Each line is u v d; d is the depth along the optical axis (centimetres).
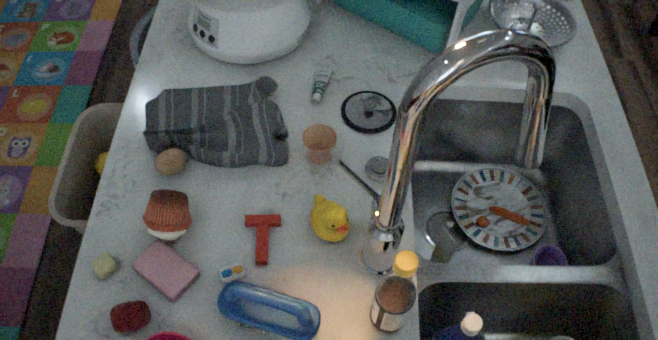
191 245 88.2
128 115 103.5
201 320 81.1
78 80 233.6
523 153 71.6
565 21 122.8
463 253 115.7
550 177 124.0
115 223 90.1
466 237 118.3
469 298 94.5
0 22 255.8
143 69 110.5
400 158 63.8
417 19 110.3
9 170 205.7
